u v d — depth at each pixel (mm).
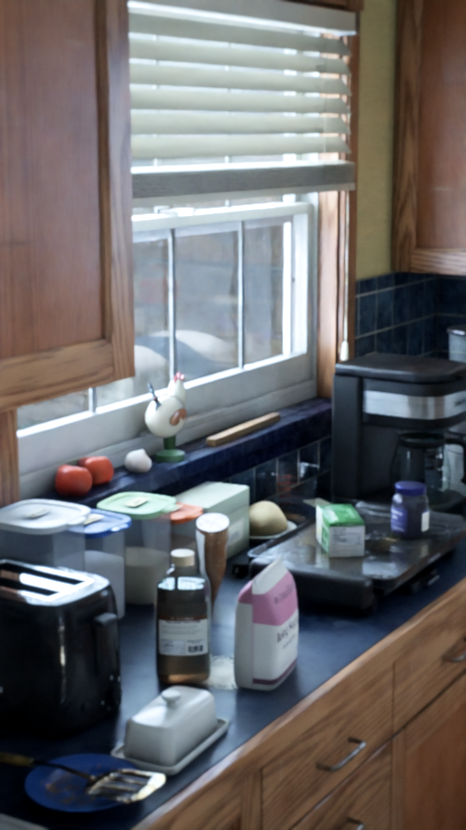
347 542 2443
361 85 3281
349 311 3311
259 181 2809
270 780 1919
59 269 1849
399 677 2296
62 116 1821
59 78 1807
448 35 3355
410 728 2365
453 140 3396
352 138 3227
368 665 2139
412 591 2427
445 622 2459
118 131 1917
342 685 2061
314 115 3218
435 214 3456
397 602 2395
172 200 2535
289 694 2004
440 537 2565
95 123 1885
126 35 1909
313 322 3319
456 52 3352
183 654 2024
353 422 2896
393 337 3583
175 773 1752
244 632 2009
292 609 2059
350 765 2157
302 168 2963
